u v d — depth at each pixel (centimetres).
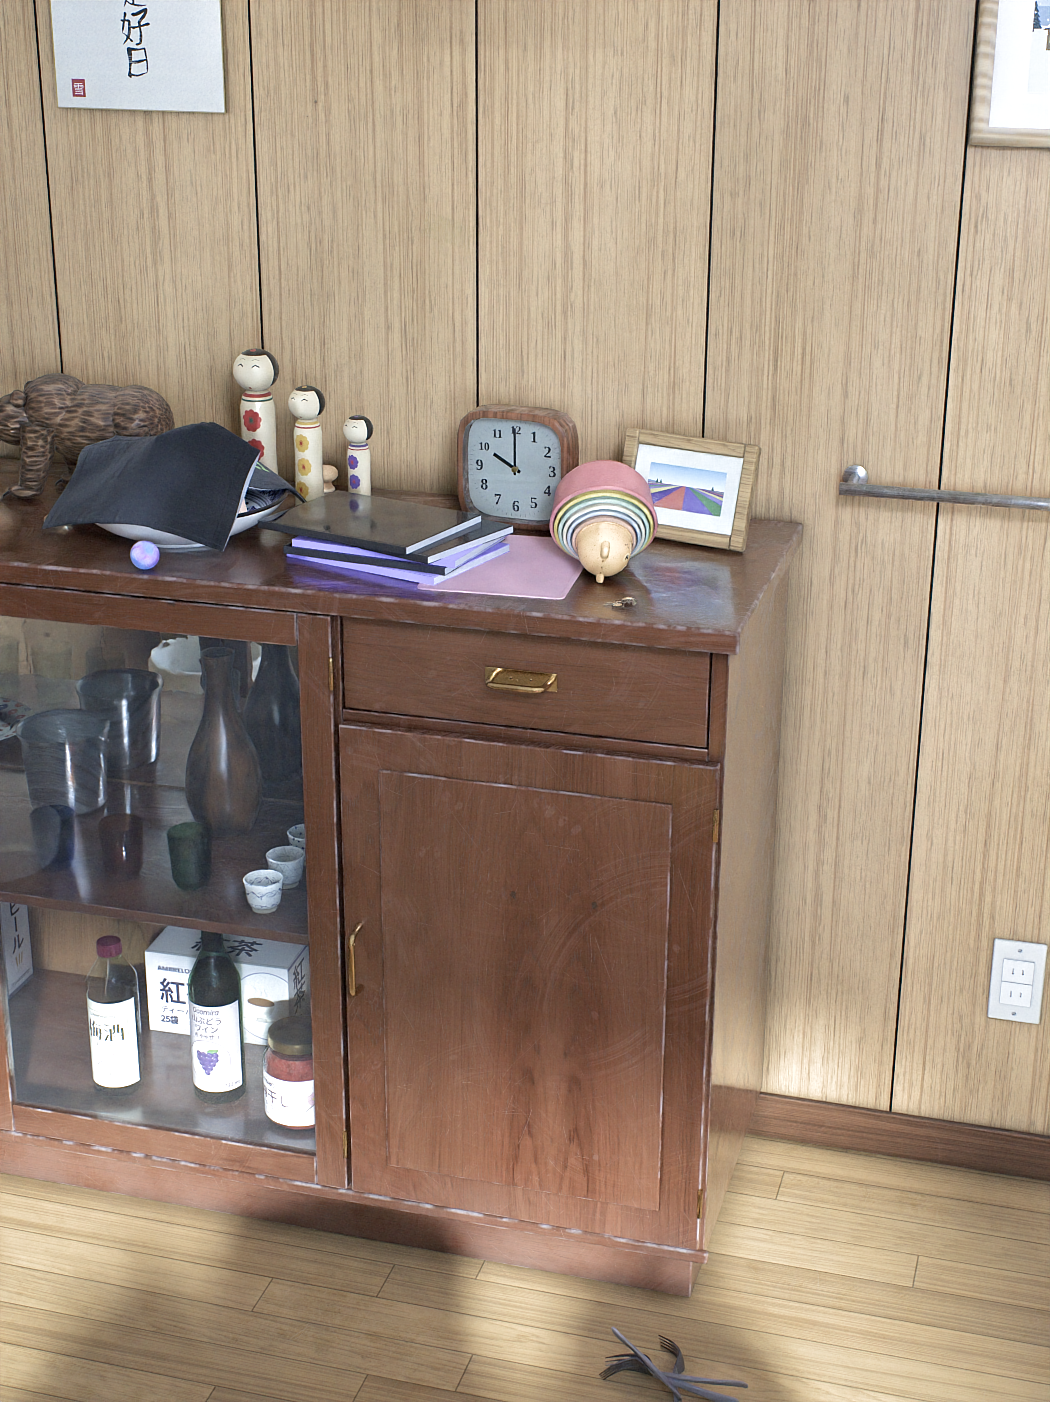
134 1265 285.9
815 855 299.1
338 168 283.8
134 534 262.6
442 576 255.4
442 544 257.3
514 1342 271.0
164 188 291.8
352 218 285.6
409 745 256.6
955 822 291.3
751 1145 314.0
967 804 289.9
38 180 296.8
